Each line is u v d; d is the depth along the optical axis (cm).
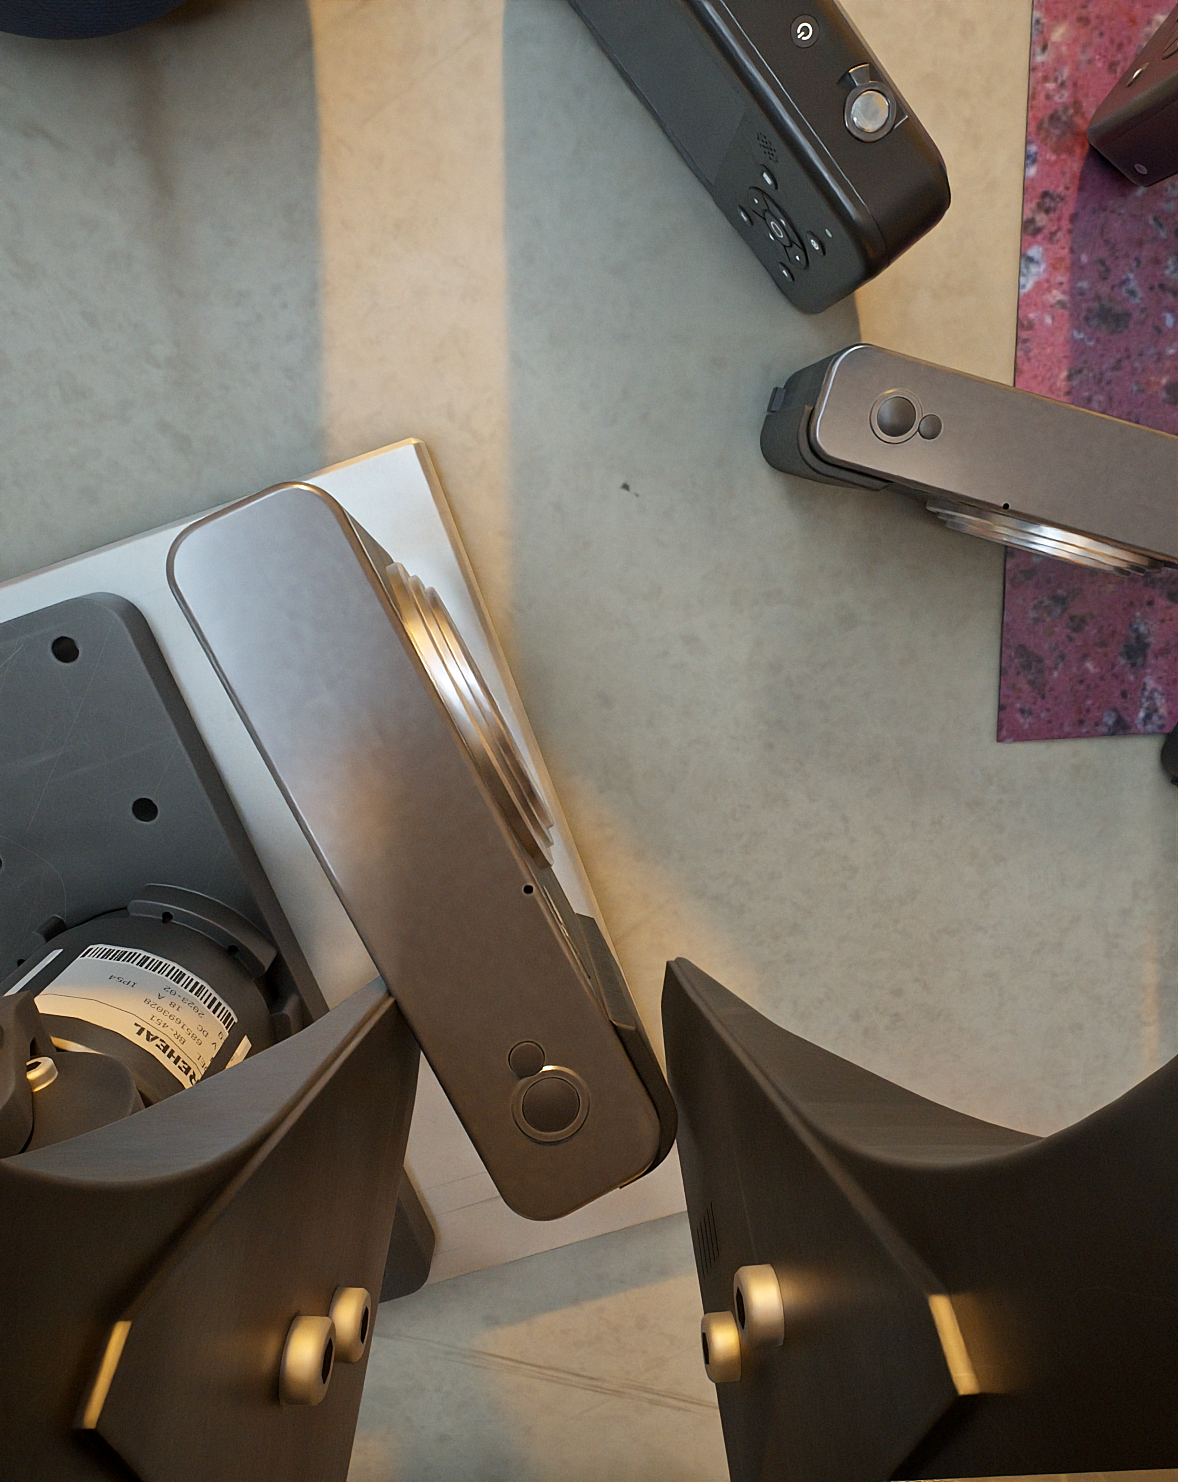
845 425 17.6
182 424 22.7
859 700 24.8
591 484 23.3
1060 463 17.8
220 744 23.7
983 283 22.3
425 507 22.4
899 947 26.6
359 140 21.3
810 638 24.4
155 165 21.3
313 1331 7.7
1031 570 23.9
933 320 22.5
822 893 26.2
